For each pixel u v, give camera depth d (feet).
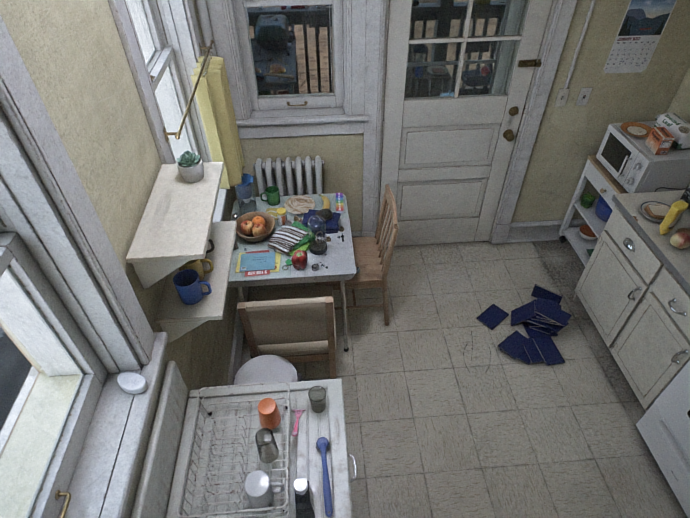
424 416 8.796
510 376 9.412
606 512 7.605
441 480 7.961
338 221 9.103
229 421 5.592
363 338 10.097
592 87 9.570
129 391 4.493
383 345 9.963
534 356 9.612
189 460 5.234
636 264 8.396
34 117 3.094
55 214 3.381
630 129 9.659
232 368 8.915
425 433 8.557
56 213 3.394
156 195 5.164
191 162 5.173
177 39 7.453
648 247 8.084
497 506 7.666
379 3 8.112
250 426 5.545
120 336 4.347
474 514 7.580
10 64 2.888
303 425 5.551
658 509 7.641
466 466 8.129
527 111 9.784
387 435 8.531
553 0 8.399
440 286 11.193
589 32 8.823
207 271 5.473
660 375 7.969
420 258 11.896
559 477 7.997
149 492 4.447
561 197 11.492
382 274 9.246
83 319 4.118
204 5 7.645
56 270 3.706
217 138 7.893
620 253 8.826
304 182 10.569
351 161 10.295
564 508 7.646
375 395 9.113
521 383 9.297
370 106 9.385
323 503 4.930
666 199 8.685
